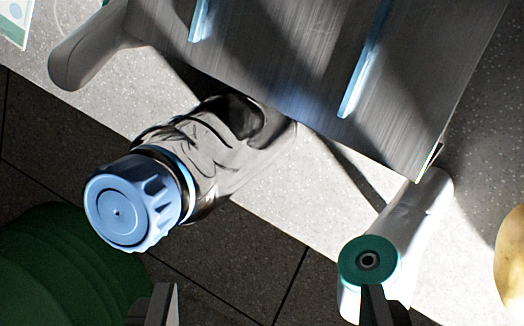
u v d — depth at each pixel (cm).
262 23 40.6
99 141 188.3
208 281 189.7
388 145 39.8
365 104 39.5
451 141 45.5
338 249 53.3
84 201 38.8
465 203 46.8
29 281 173.9
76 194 201.3
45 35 59.0
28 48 60.5
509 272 42.3
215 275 187.5
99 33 42.7
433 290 50.7
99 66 43.2
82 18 56.3
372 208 50.4
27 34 59.9
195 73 53.1
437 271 49.9
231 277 185.0
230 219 177.1
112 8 46.4
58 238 188.7
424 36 36.4
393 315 21.8
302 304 176.9
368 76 38.8
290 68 40.9
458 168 46.0
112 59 56.5
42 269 178.6
